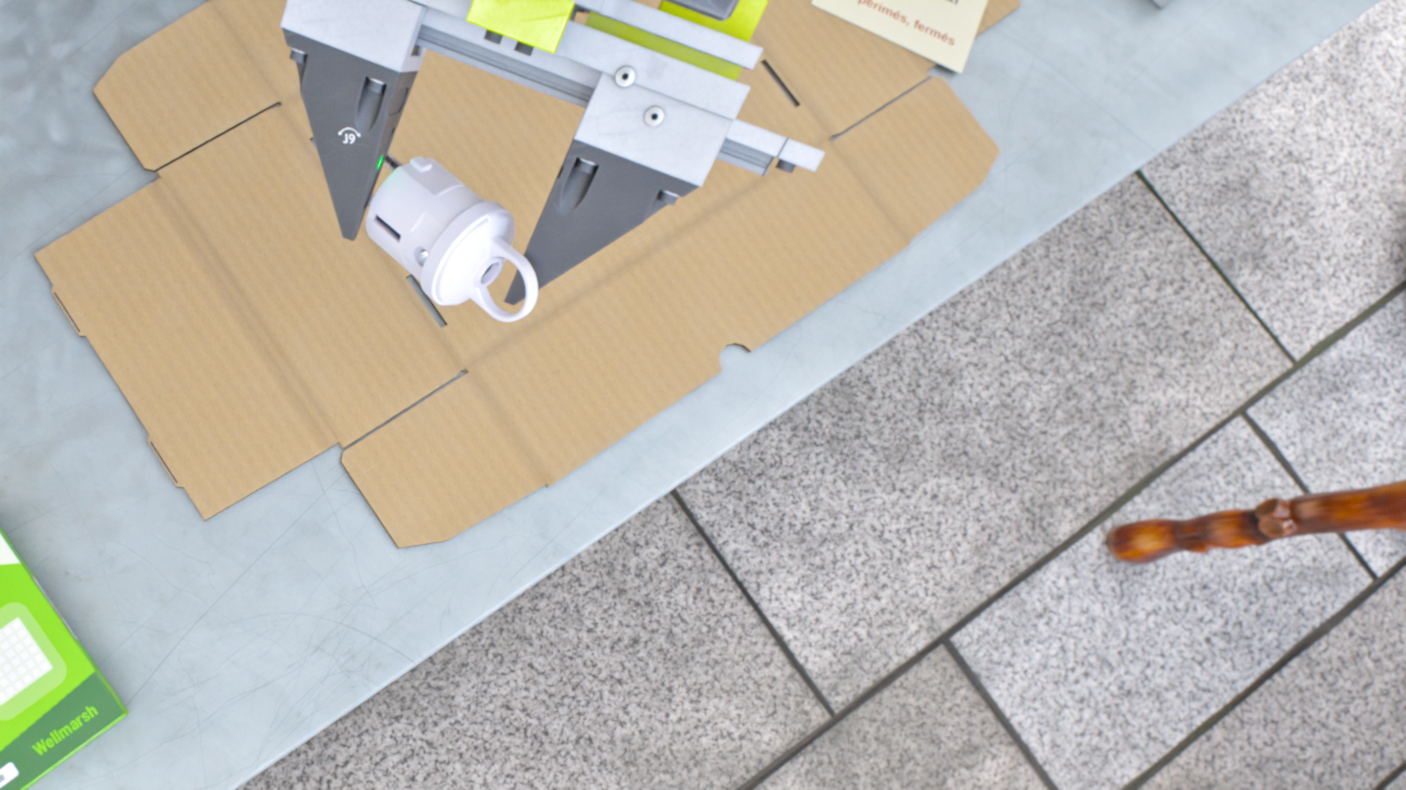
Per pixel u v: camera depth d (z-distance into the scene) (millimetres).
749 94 651
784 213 637
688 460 603
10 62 619
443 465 588
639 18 311
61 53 623
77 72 621
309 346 596
